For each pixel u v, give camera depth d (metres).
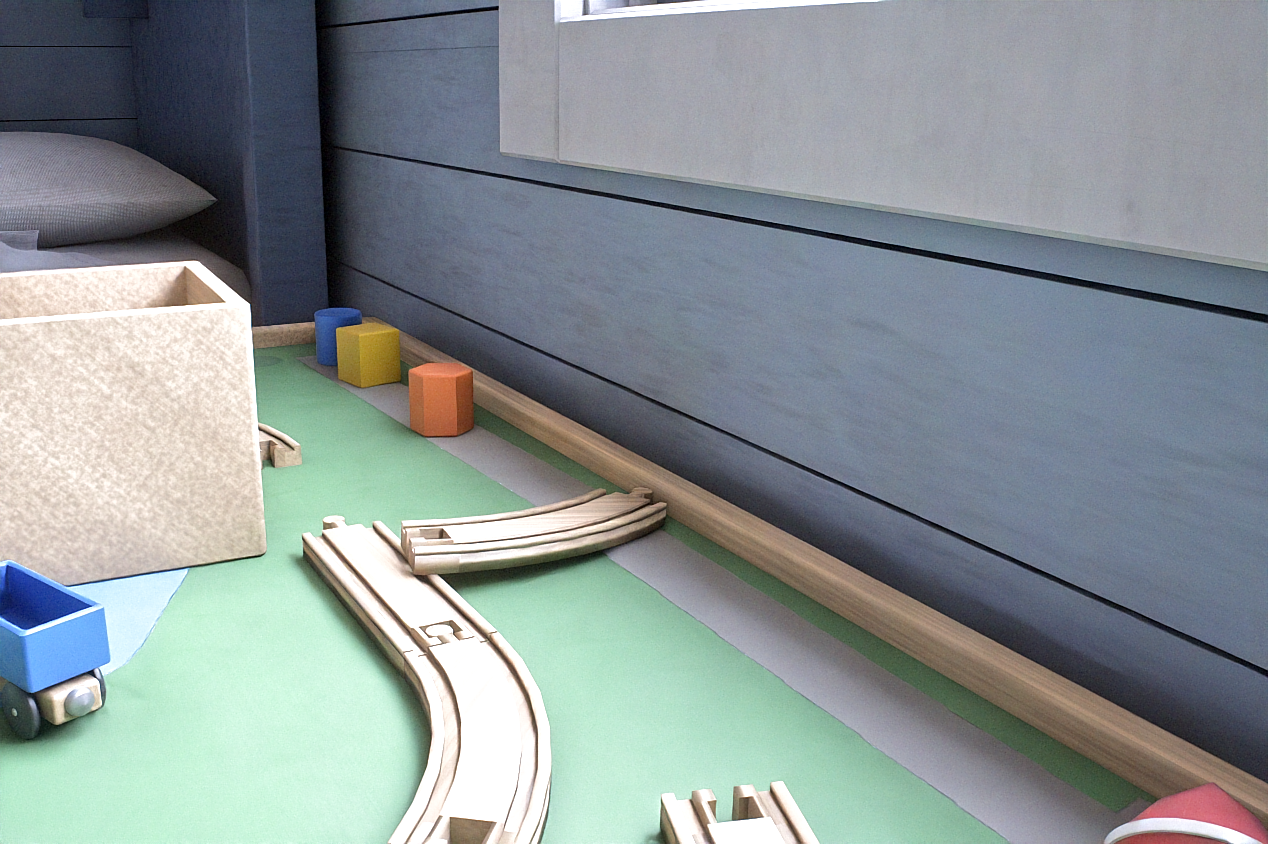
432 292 1.054
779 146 0.577
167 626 0.512
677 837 0.357
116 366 0.534
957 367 0.520
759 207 0.630
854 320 0.575
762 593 0.556
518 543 0.557
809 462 0.620
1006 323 0.493
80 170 1.342
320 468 0.723
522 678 0.449
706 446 0.703
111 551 0.552
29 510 0.531
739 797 0.375
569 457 0.751
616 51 0.696
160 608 0.529
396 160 1.092
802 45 0.552
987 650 0.468
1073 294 0.462
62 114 2.007
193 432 0.557
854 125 0.529
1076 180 0.430
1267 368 0.395
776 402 0.638
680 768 0.413
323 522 0.604
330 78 1.234
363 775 0.405
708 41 0.616
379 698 0.457
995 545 0.514
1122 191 0.414
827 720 0.446
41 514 0.534
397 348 0.920
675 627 0.521
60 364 0.522
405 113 1.059
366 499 0.671
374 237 1.172
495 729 0.413
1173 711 0.445
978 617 0.528
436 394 0.780
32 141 1.420
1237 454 0.409
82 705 0.416
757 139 0.591
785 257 0.616
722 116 0.614
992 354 0.502
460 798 0.373
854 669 0.485
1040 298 0.476
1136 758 0.403
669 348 0.724
